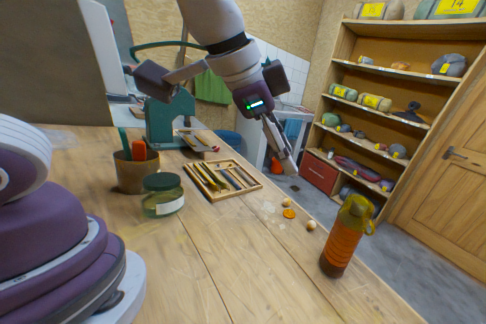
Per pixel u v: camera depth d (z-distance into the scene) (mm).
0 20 593
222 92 1950
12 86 638
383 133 2150
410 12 1872
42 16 617
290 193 2240
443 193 1954
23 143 183
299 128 2253
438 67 1536
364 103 1972
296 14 2240
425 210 2080
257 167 2186
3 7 589
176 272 370
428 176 1989
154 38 1551
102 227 260
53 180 501
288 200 603
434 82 1694
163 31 1566
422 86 1861
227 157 800
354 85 2295
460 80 1430
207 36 143
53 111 692
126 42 1474
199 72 174
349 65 2056
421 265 1827
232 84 167
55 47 645
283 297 376
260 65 172
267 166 2691
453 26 1469
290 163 226
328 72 2135
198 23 138
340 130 2206
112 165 586
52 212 207
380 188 2000
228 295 357
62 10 629
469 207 1852
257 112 177
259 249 450
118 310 279
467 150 1776
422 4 1551
